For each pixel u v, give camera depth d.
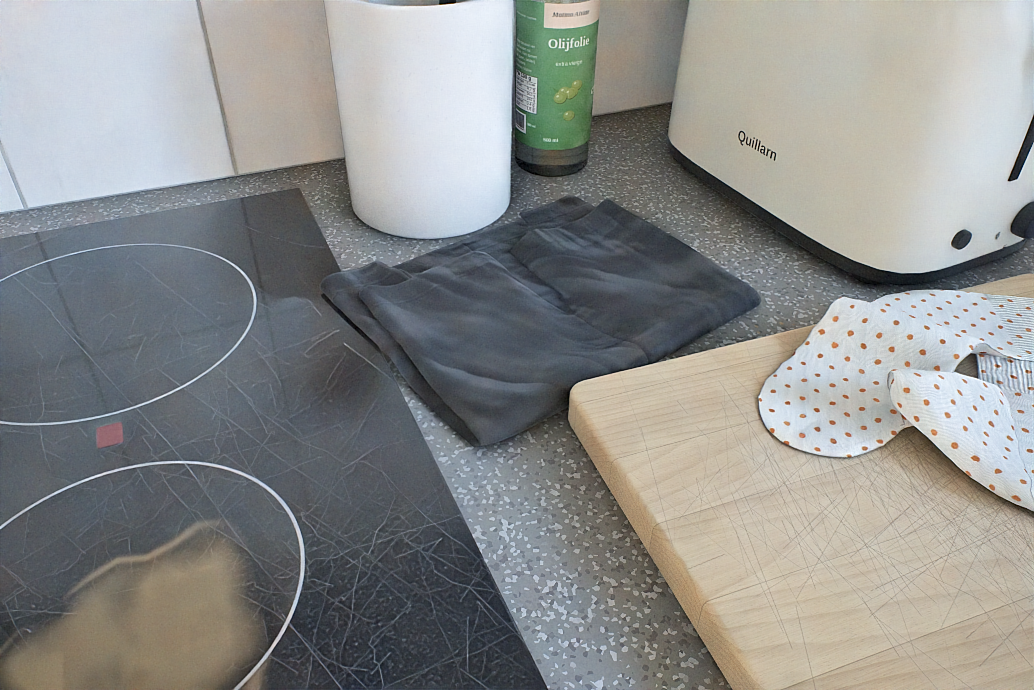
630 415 0.424
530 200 0.648
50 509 0.391
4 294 0.527
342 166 0.689
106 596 0.354
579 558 0.380
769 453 0.404
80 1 0.560
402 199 0.577
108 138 0.616
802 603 0.338
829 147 0.540
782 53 0.554
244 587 0.358
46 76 0.577
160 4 0.580
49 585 0.358
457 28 0.510
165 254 0.567
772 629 0.328
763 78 0.575
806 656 0.319
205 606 0.350
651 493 0.382
